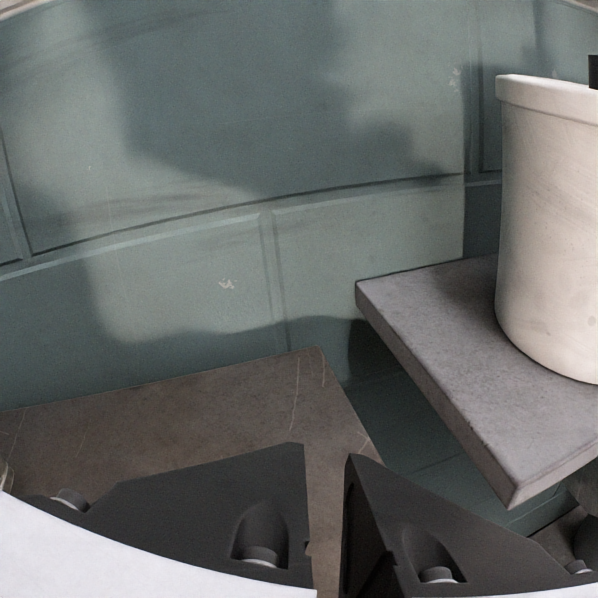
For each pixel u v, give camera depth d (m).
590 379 0.241
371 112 0.324
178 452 0.262
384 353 0.447
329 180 0.344
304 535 0.059
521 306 0.272
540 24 0.314
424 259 0.406
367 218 0.369
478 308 0.338
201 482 0.071
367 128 0.330
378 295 0.369
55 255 0.308
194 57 0.268
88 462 0.254
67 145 0.270
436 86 0.326
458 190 0.381
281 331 0.402
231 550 0.051
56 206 0.289
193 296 0.358
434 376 0.276
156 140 0.290
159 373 0.384
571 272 0.223
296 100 0.305
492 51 0.320
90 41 0.238
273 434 0.272
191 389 0.315
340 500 0.224
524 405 0.241
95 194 0.295
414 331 0.320
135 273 0.334
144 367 0.376
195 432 0.277
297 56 0.288
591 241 0.205
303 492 0.077
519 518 0.850
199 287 0.356
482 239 0.415
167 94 0.276
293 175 0.334
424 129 0.343
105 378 0.370
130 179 0.298
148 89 0.270
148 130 0.285
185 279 0.349
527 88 0.200
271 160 0.323
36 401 0.359
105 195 0.298
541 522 0.945
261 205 0.340
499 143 0.367
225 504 0.064
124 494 0.058
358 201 0.360
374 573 0.062
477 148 0.367
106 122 0.272
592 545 0.785
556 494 0.866
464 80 0.329
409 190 0.369
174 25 0.252
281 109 0.305
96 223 0.305
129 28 0.243
